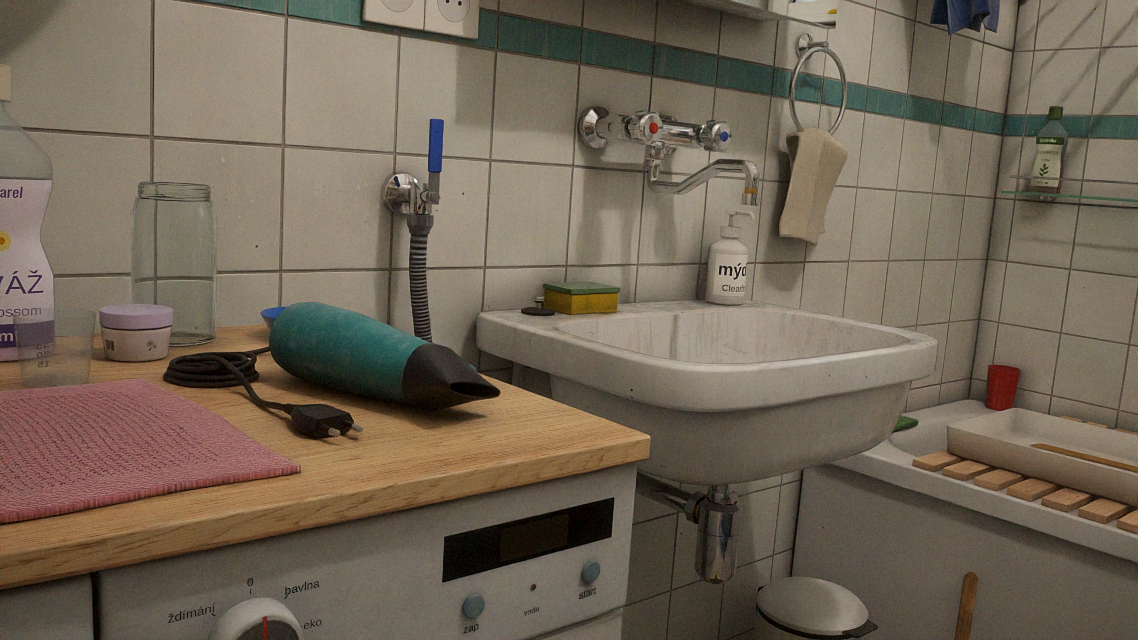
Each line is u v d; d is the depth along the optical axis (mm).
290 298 1134
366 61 1147
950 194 2111
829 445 1196
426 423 690
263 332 996
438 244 1257
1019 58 2184
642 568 1632
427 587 598
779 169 1697
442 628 611
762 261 1708
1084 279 2097
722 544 1315
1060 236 2133
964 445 1714
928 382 2181
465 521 609
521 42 1290
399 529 577
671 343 1430
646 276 1521
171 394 702
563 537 667
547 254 1381
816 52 1713
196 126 1029
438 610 606
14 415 625
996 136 2206
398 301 1231
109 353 817
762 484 1820
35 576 437
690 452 1071
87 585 462
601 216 1437
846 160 1691
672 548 1675
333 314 758
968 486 1609
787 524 1898
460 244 1279
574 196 1396
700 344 1472
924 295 2104
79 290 979
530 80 1310
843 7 1744
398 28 1169
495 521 625
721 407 1025
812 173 1649
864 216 1899
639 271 1509
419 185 1151
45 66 924
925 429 2040
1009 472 1650
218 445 589
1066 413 2142
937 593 1674
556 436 679
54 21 923
